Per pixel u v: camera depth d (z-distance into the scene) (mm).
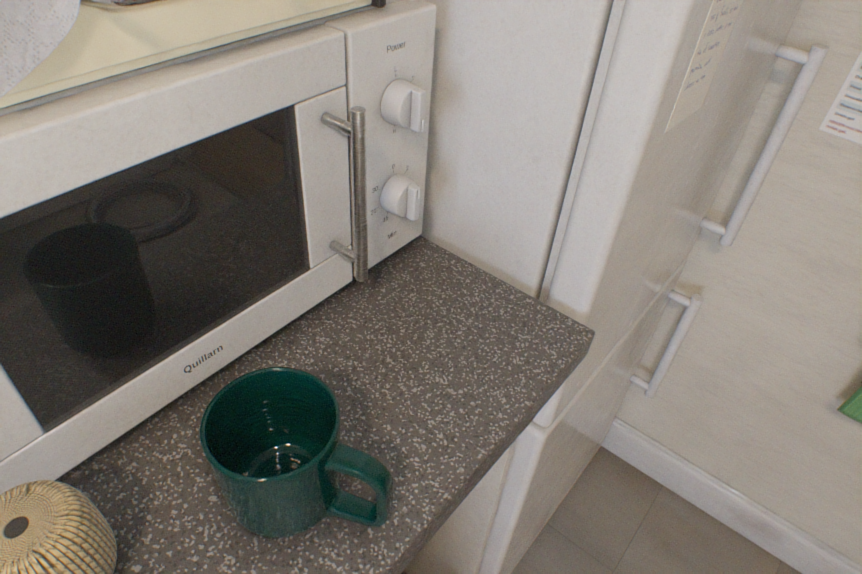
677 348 1169
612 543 1361
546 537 1362
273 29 417
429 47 527
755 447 1260
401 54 502
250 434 436
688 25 430
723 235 989
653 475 1490
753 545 1375
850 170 889
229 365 531
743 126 883
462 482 458
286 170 487
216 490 439
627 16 443
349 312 593
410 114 515
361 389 521
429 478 459
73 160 325
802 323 1058
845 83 838
